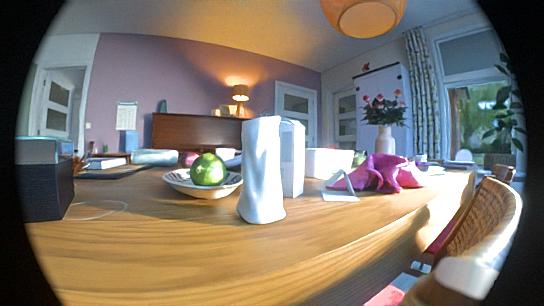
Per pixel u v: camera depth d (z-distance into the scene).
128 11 1.564
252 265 0.108
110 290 0.062
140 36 2.109
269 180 0.185
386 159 0.368
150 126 2.316
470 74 1.337
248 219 0.179
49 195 0.106
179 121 2.189
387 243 0.167
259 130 0.181
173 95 2.453
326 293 0.147
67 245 0.083
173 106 2.464
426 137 1.840
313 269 0.118
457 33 1.356
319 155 0.489
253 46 2.839
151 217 0.173
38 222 0.093
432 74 1.687
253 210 0.180
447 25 1.446
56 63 1.460
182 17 1.935
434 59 1.718
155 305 0.071
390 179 0.297
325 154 0.492
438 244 0.530
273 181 0.191
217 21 2.118
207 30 2.306
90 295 0.054
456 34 1.377
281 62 3.343
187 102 2.563
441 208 0.276
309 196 0.297
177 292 0.077
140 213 0.179
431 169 0.539
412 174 0.309
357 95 2.542
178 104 2.498
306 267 0.115
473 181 0.730
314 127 3.776
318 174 0.496
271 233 0.158
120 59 2.005
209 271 0.098
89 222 0.129
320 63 3.387
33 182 0.093
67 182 0.157
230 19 2.097
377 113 0.939
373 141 2.327
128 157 1.948
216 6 1.814
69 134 2.300
